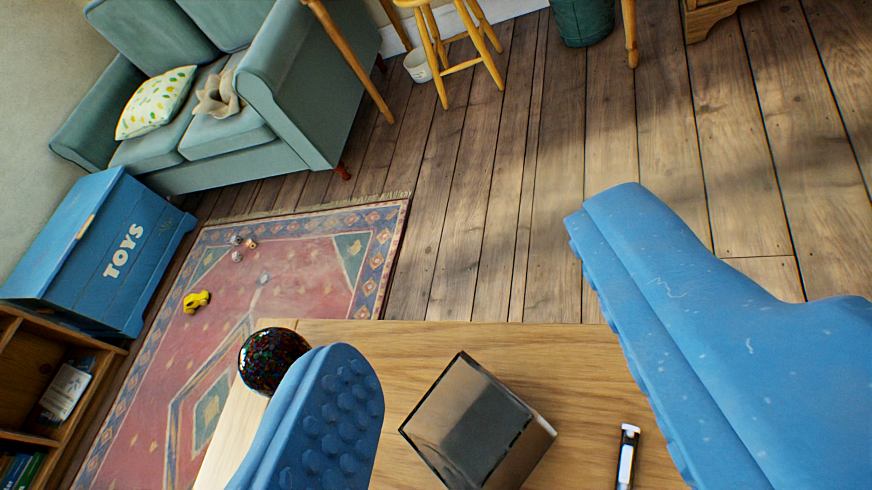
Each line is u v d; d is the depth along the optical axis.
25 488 1.693
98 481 1.659
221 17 1.924
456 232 1.504
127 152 2.103
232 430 0.518
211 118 1.855
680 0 1.588
